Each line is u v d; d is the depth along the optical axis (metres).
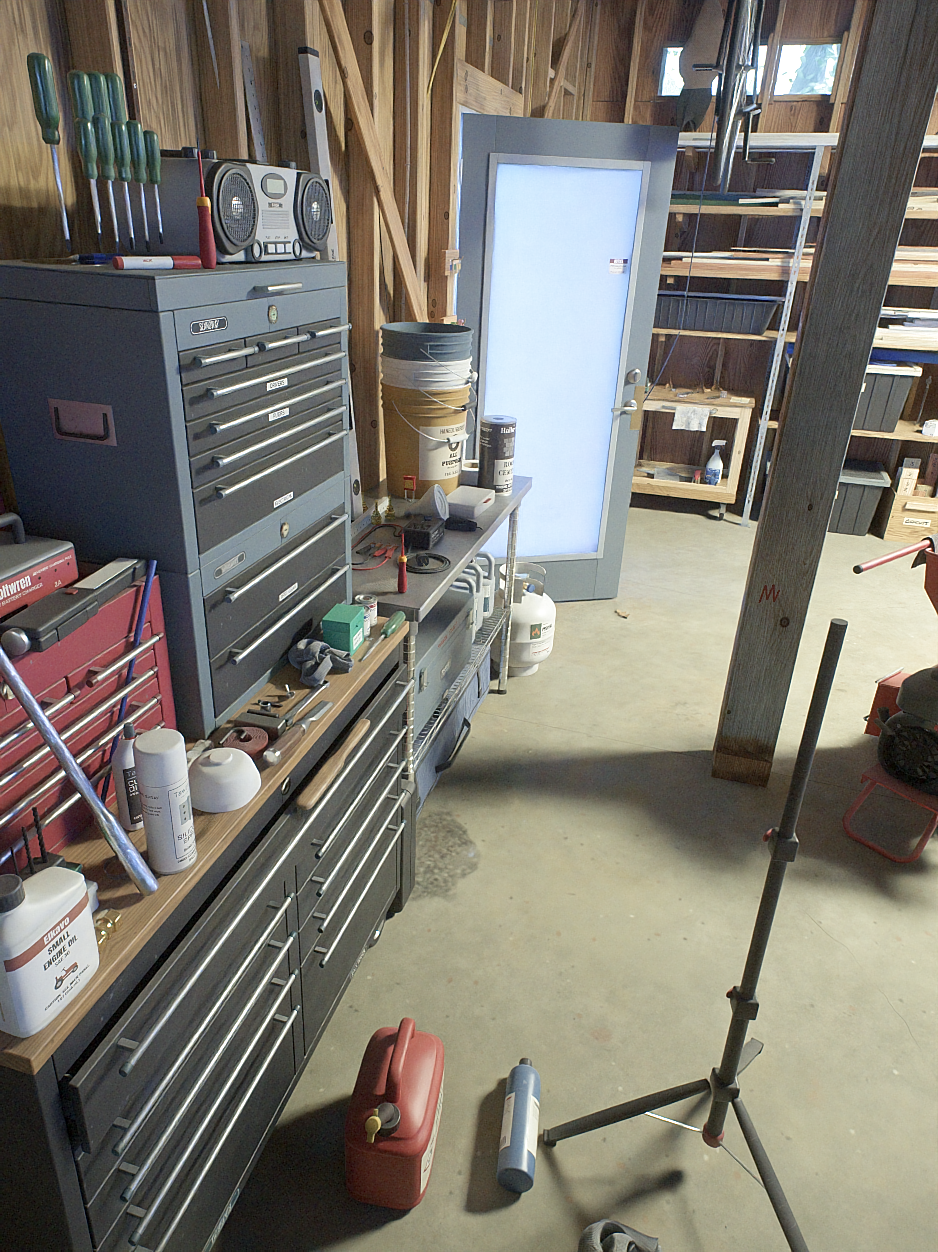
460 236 3.539
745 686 2.893
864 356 2.399
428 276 3.537
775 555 2.688
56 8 1.536
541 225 3.613
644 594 4.564
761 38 5.198
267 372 1.488
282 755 1.420
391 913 2.415
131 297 1.187
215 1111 1.418
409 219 3.093
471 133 3.390
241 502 1.472
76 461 1.325
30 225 1.546
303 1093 1.921
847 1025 2.144
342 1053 2.013
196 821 1.293
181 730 1.491
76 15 1.549
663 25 5.311
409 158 3.008
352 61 2.387
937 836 2.825
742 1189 1.775
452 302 3.614
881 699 3.073
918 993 2.244
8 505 1.522
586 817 2.835
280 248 1.540
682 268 5.197
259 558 1.564
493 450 2.900
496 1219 1.701
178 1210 1.287
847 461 5.763
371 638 1.869
